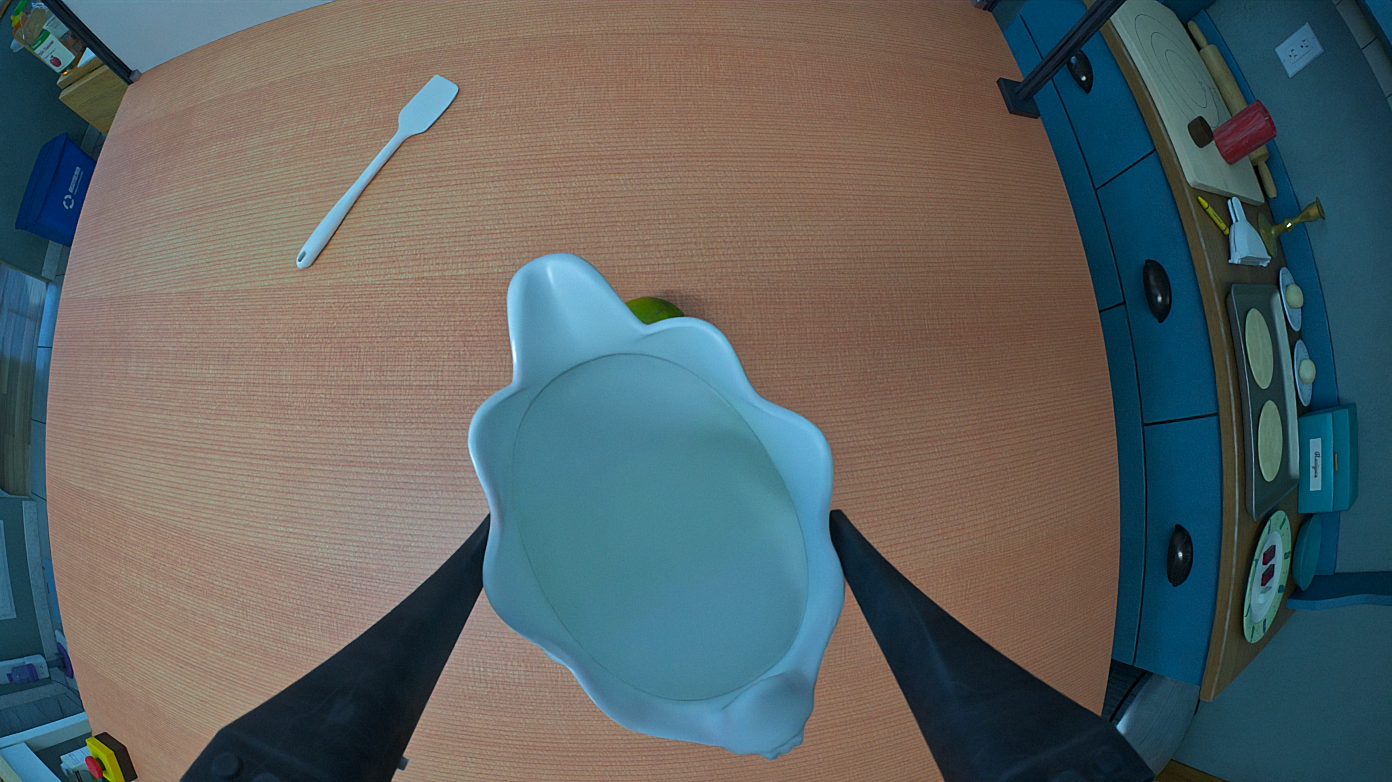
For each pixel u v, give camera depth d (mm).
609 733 376
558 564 147
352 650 61
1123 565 561
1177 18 580
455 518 423
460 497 429
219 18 525
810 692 86
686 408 171
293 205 493
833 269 504
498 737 366
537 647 396
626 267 493
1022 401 479
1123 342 628
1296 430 361
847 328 489
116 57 480
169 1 444
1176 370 510
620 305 130
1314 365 372
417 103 527
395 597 398
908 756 371
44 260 1079
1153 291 543
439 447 439
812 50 581
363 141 517
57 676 636
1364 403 268
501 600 91
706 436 170
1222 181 462
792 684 87
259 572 386
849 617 416
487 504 429
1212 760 337
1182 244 495
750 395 122
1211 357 442
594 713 381
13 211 860
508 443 125
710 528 160
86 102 641
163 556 370
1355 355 300
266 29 568
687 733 86
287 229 485
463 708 372
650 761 369
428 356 460
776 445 122
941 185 541
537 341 129
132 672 309
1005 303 508
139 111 526
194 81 541
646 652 135
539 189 510
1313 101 339
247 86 538
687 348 132
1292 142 417
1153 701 450
